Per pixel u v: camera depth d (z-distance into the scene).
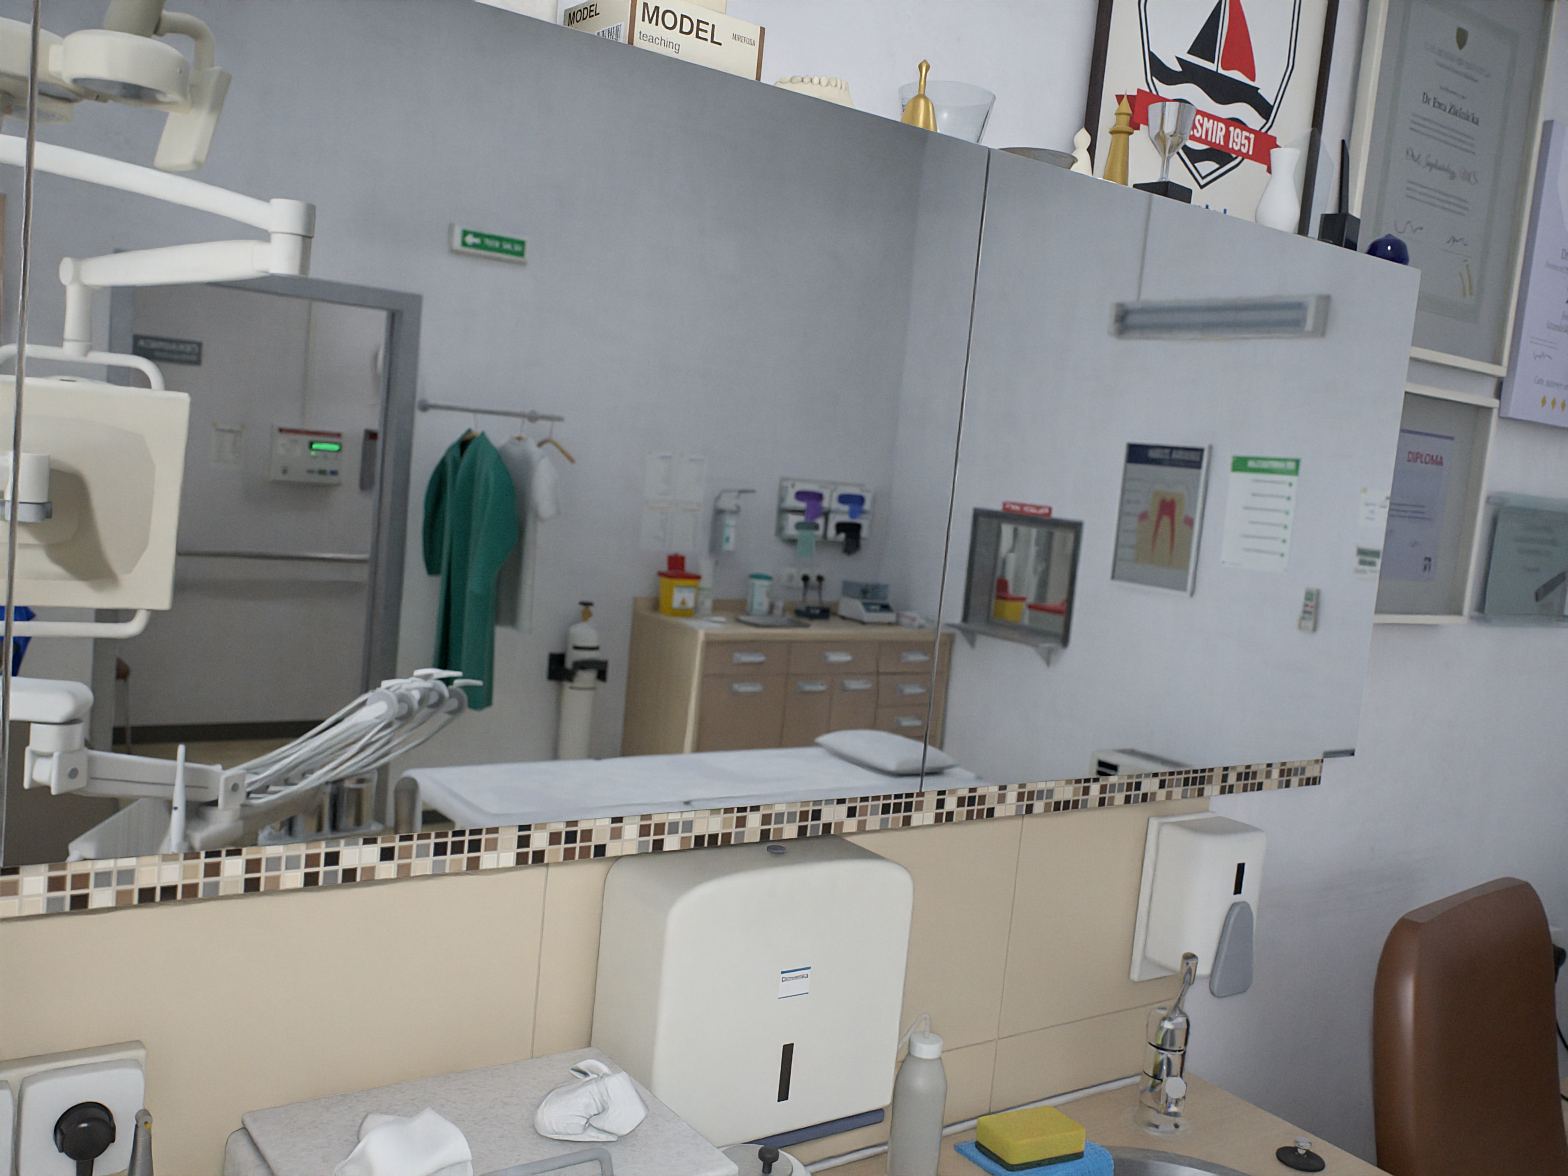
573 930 1.292
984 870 1.595
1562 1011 2.513
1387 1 1.776
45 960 1.034
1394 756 2.077
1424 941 1.724
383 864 1.016
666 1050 1.216
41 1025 1.038
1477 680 2.187
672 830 1.157
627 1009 1.255
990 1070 1.646
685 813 1.163
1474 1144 1.782
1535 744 2.322
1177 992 1.536
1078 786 1.440
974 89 1.444
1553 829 2.400
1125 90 1.551
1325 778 1.981
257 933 1.122
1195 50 1.608
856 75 1.357
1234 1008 1.927
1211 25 1.618
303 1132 1.058
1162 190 1.402
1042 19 1.485
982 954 1.611
